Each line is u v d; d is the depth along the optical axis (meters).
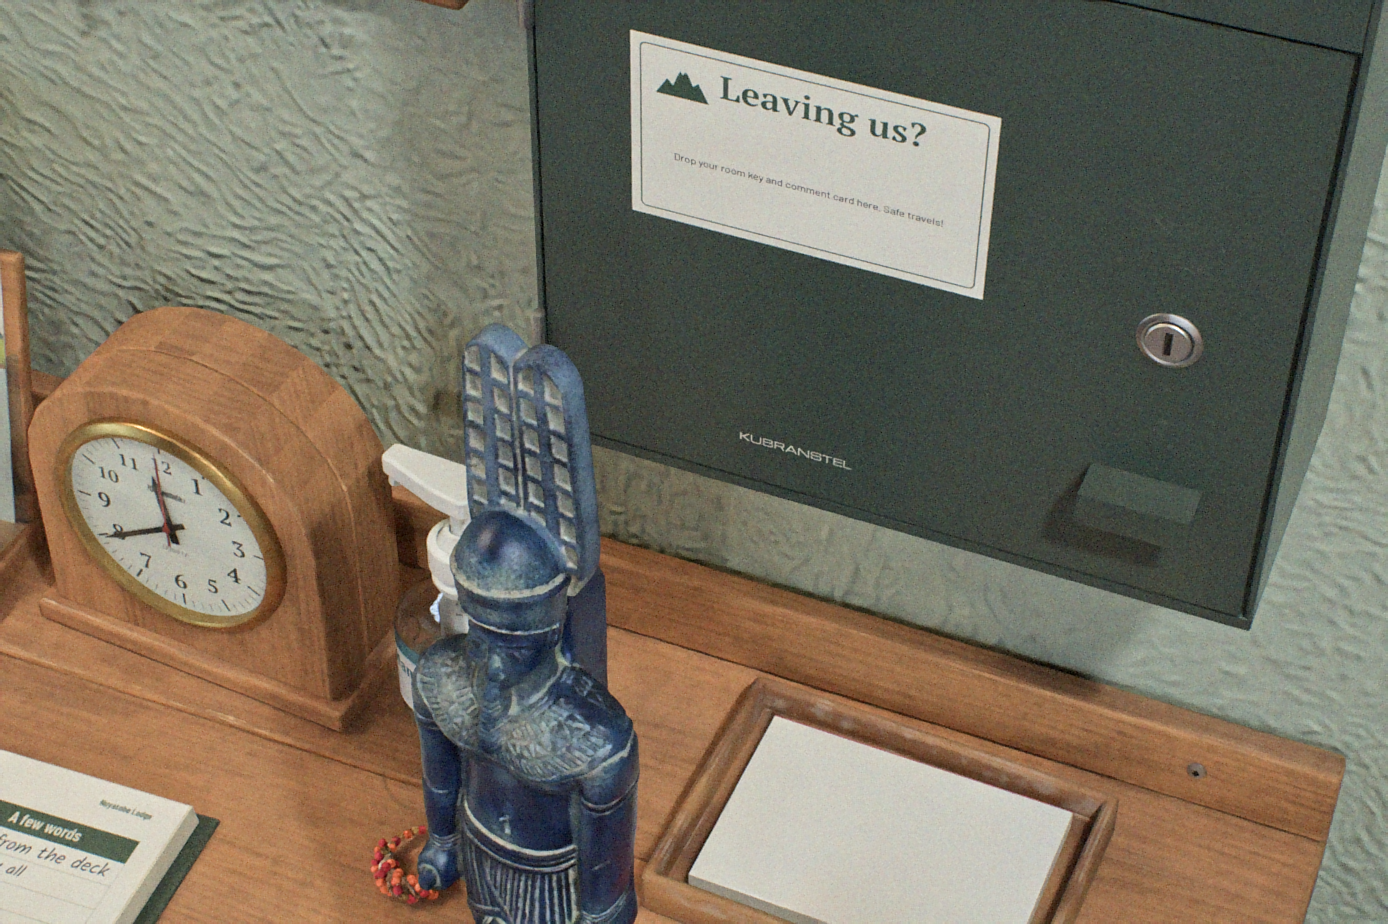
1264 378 0.900
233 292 1.262
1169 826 1.195
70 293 1.307
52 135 1.242
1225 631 1.158
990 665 1.203
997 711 1.213
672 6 0.896
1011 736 1.220
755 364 0.985
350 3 1.122
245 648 1.231
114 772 1.212
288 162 1.194
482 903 0.961
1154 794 1.208
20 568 1.301
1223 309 0.889
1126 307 0.903
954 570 1.197
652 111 0.927
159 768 1.214
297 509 1.151
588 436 0.826
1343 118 0.829
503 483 0.849
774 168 0.923
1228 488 0.937
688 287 0.974
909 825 1.173
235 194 1.220
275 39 1.151
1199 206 0.866
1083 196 0.881
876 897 1.144
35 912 1.139
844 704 1.216
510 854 0.927
